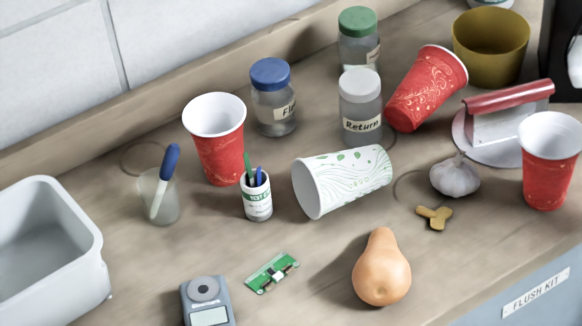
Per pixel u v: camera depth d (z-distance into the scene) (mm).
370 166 1318
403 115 1395
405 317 1220
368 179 1317
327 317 1229
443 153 1397
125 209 1372
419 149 1406
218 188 1385
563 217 1306
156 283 1284
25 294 1159
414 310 1226
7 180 1379
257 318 1236
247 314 1241
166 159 1299
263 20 1497
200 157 1357
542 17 1459
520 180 1354
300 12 1516
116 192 1395
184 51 1449
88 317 1256
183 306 1224
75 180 1416
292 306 1244
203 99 1352
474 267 1263
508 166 1368
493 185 1351
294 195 1366
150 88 1427
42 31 1301
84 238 1254
